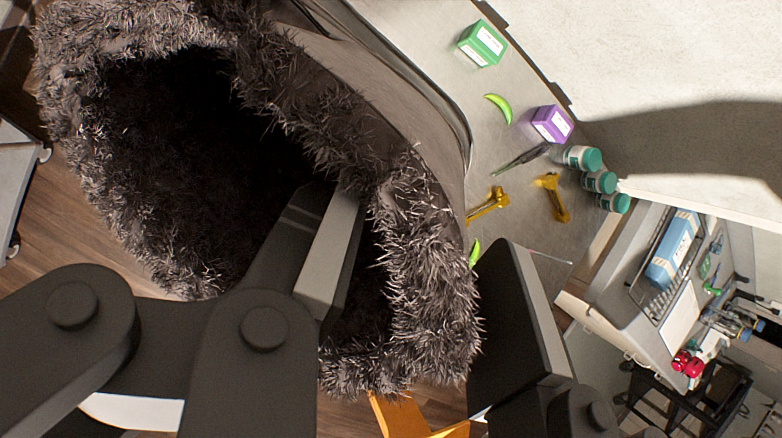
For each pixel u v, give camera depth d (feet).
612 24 1.113
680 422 7.183
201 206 0.338
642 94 1.343
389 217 0.198
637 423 8.904
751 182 1.180
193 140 0.385
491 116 1.668
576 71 1.551
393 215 0.180
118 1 0.170
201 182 0.346
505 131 1.720
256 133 0.494
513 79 1.649
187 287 0.279
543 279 2.130
